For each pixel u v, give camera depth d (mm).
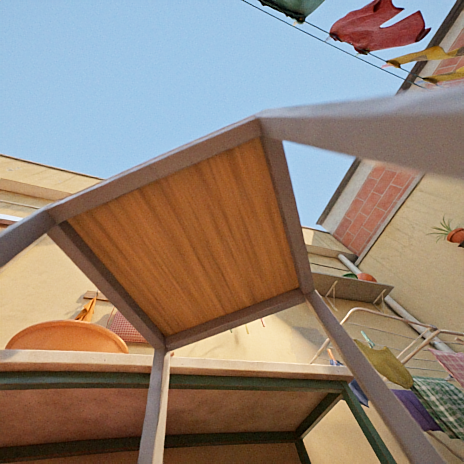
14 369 552
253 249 496
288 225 441
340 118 156
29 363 550
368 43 1027
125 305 486
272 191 435
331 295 2133
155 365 531
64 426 705
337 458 992
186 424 815
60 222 390
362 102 158
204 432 865
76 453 734
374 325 1950
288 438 938
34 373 560
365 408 1237
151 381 501
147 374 630
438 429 1069
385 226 2576
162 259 477
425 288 2104
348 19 870
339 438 1063
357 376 375
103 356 608
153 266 483
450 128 94
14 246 293
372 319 2024
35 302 1208
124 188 364
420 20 815
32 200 2111
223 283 533
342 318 1902
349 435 1089
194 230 454
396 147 121
